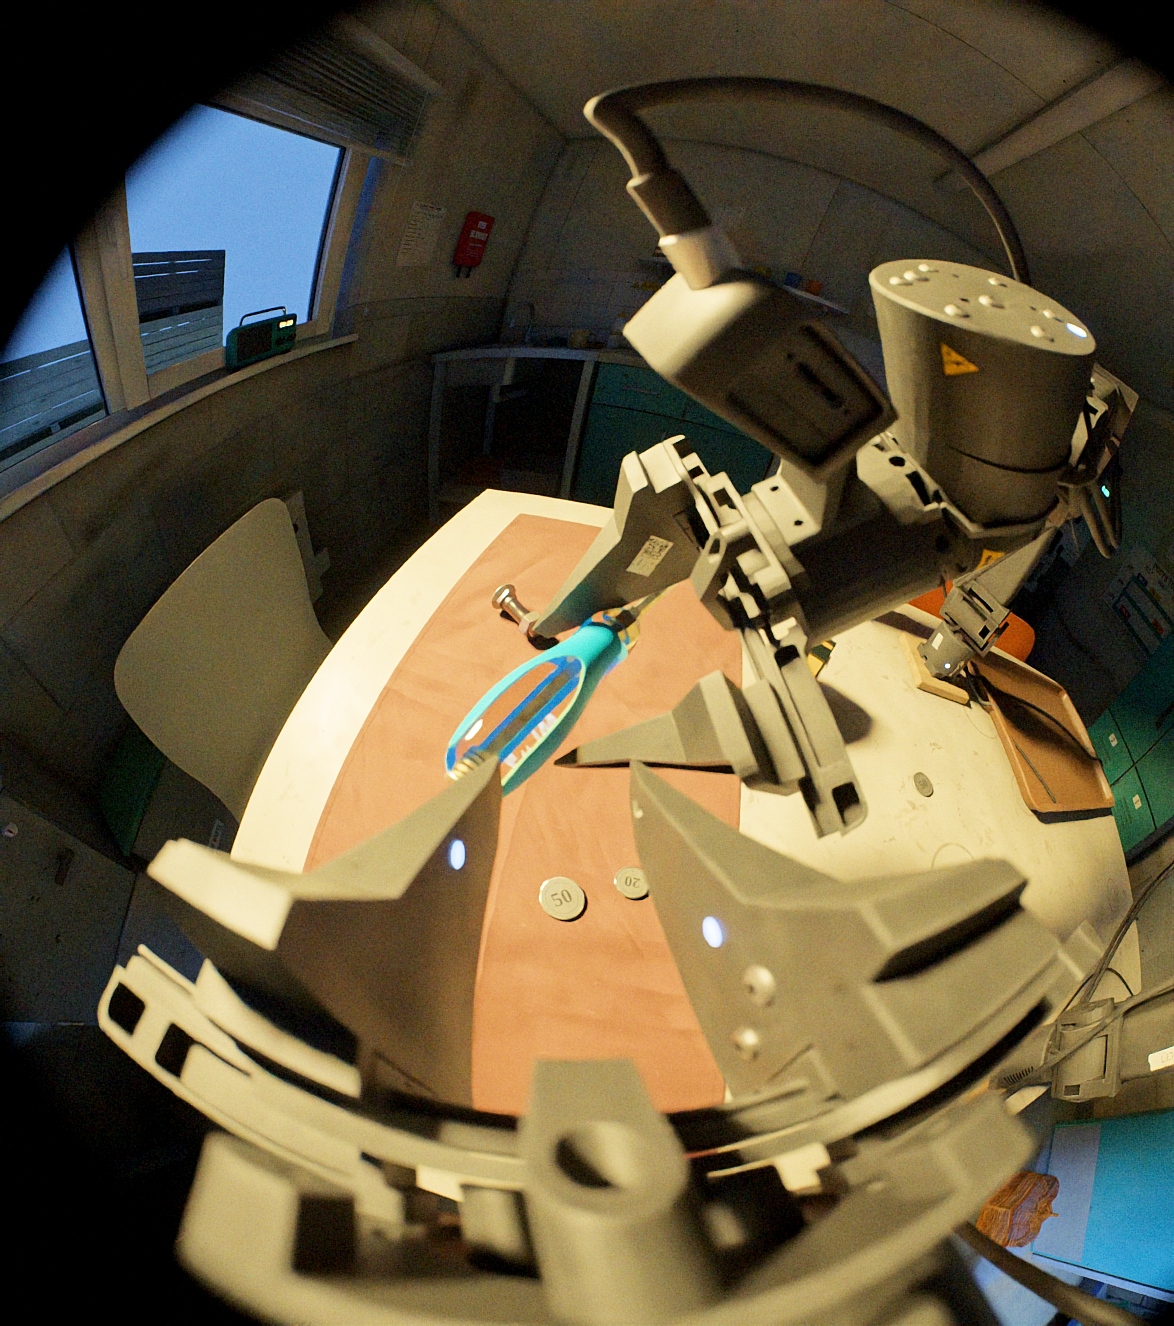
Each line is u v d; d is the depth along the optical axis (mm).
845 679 427
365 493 1032
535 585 388
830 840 295
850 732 377
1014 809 376
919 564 108
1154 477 794
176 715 168
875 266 927
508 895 207
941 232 598
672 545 165
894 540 104
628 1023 176
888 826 317
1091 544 1438
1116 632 1278
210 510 300
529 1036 153
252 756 345
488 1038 142
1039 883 311
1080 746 535
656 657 368
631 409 1232
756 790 101
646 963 205
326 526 876
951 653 439
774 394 55
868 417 62
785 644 125
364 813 200
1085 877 333
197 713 217
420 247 395
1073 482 66
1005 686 553
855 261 932
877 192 520
